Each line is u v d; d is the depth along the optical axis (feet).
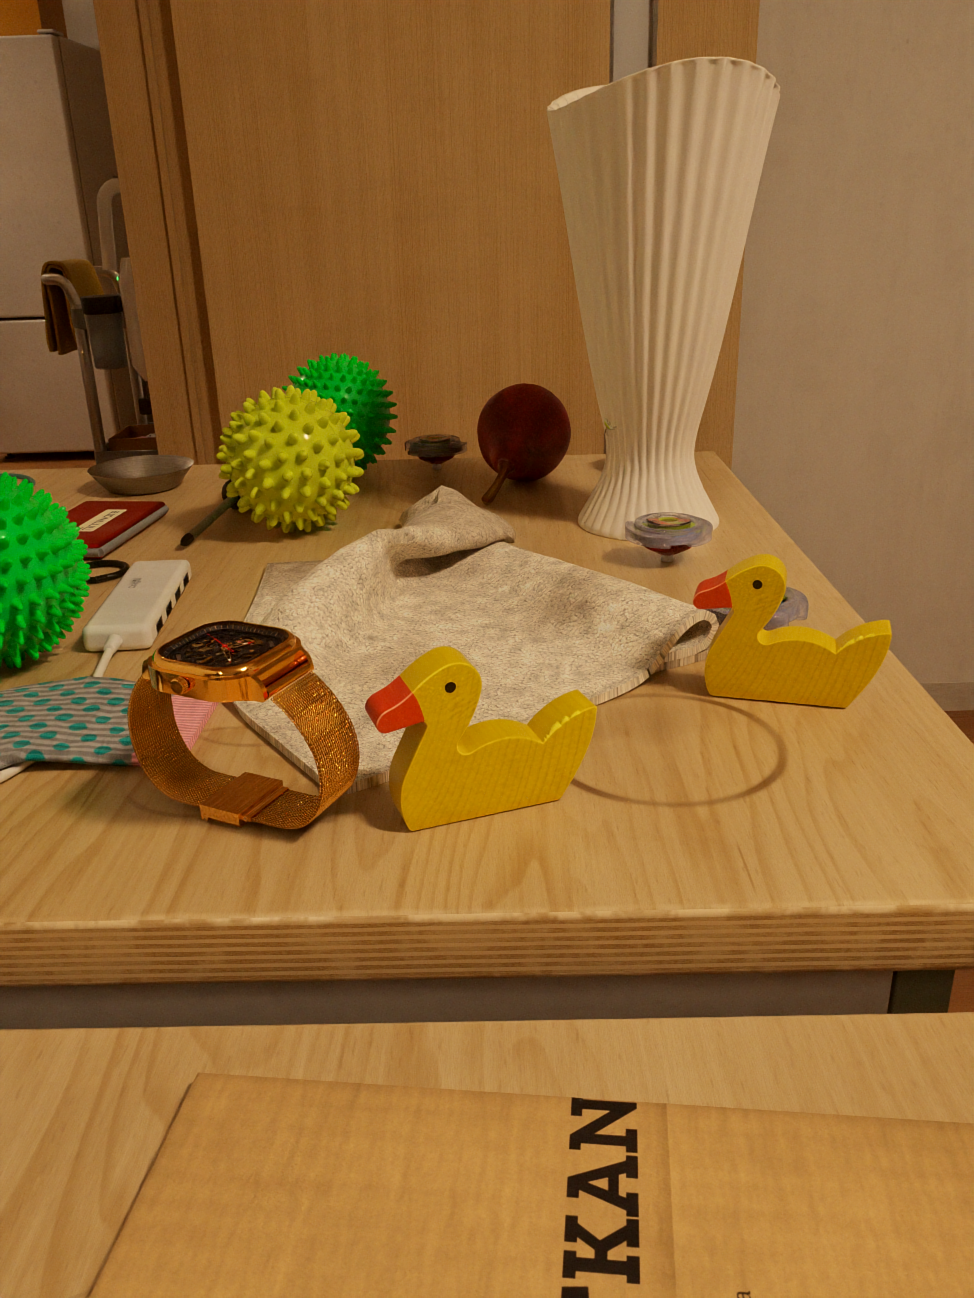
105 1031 0.976
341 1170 0.812
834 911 1.014
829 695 1.389
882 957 1.033
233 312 5.542
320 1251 0.749
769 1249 0.741
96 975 1.047
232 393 5.701
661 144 1.781
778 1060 0.921
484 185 5.303
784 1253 0.738
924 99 5.481
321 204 5.341
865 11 5.332
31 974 1.047
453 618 1.693
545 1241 0.751
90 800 1.231
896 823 1.139
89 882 1.080
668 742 1.322
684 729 1.353
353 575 1.638
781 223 5.712
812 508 6.309
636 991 1.100
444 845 1.124
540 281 5.475
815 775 1.237
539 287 5.486
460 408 5.724
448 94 5.150
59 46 12.657
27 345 13.775
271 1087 0.890
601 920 1.019
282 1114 0.863
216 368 5.651
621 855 1.098
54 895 1.061
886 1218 0.760
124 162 5.377
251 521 2.308
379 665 1.532
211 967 1.043
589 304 2.000
